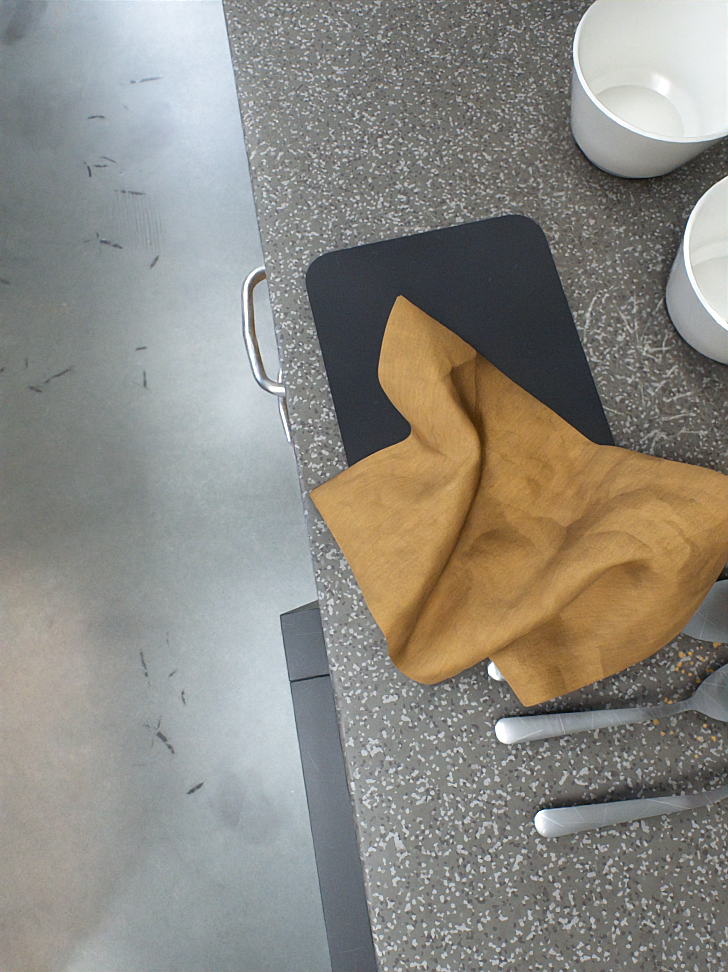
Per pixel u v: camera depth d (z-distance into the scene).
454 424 0.326
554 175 0.426
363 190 0.425
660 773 0.344
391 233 0.418
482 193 0.424
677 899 0.330
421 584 0.312
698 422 0.387
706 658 0.356
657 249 0.413
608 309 0.404
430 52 0.449
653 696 0.352
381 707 0.352
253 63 0.448
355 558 0.340
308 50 0.450
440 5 0.458
